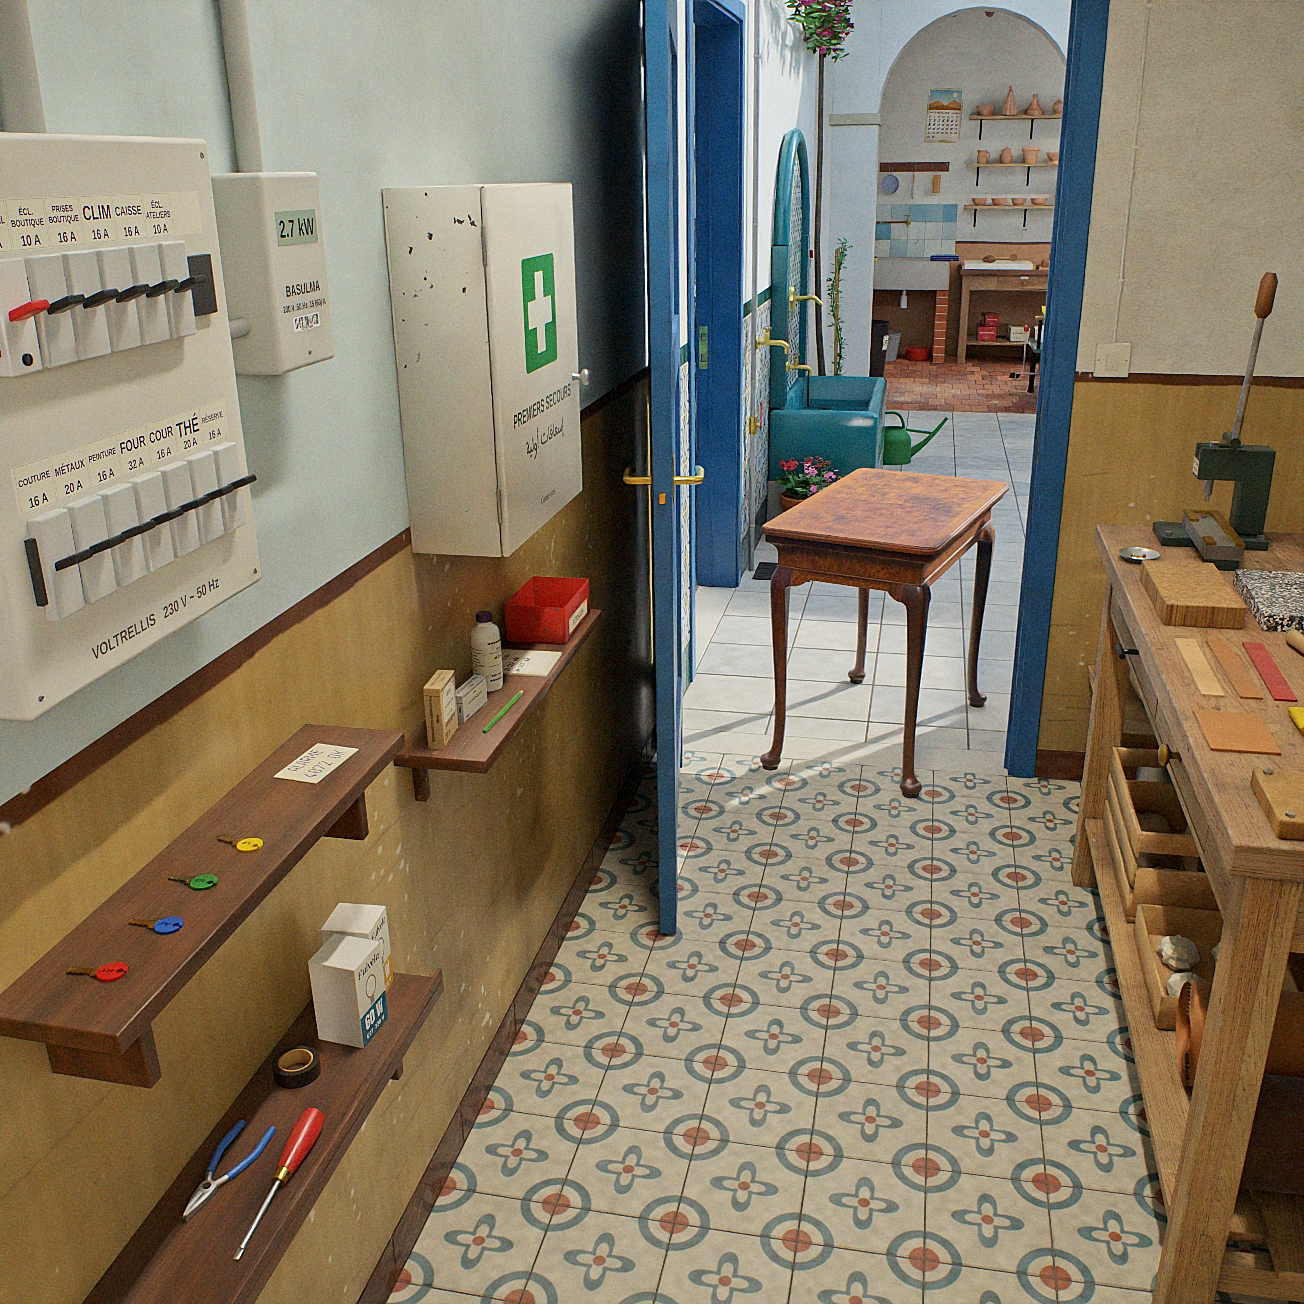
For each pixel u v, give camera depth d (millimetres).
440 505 1774
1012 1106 2256
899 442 7108
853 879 2995
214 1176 1294
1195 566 2297
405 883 1863
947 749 3655
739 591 5052
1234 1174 1627
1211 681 1877
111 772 1150
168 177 1061
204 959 1086
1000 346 11220
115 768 1155
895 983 2608
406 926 1876
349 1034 1484
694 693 4075
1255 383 3000
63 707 1078
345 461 1584
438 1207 2053
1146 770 3085
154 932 1100
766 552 5560
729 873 3029
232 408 1187
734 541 5024
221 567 1186
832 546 3230
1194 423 3062
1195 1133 1631
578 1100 2291
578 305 2583
